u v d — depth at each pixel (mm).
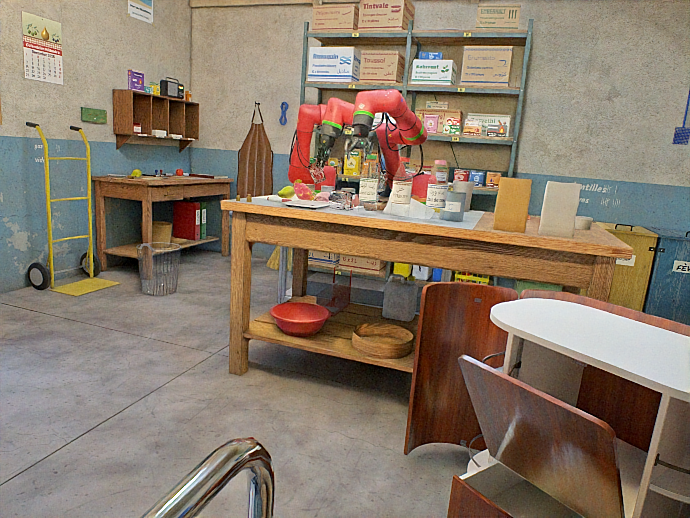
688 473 1039
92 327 2784
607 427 930
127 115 3885
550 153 3852
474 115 3785
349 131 3931
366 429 1955
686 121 3511
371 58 3795
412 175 2976
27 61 3181
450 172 4132
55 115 3444
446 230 1853
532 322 1410
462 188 2443
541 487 1287
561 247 1729
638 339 1328
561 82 3736
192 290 3646
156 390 2133
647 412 1487
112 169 4012
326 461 1729
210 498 319
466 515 1312
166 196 3890
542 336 1297
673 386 1037
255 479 406
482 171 3756
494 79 3529
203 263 4507
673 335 1384
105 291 3461
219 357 2521
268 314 2572
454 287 1700
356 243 2025
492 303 1691
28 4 3132
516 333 1349
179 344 2645
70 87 3526
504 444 1312
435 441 1830
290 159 3002
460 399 1792
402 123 2448
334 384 2321
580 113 3731
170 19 4404
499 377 1127
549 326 1385
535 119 3844
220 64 4661
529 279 1823
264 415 2001
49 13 3282
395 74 3754
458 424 1812
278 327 2393
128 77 3909
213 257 4781
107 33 3767
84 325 2804
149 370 2315
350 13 3783
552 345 1260
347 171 4038
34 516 1365
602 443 960
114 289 3523
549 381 1535
